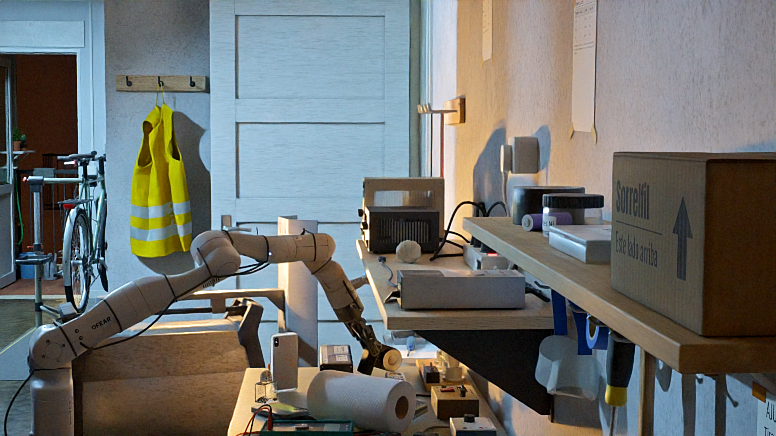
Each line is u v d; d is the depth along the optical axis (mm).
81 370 3611
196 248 2672
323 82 4963
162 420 3707
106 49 5147
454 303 1892
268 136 4973
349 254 5022
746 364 681
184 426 3733
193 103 5189
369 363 3020
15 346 7661
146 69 5164
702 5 1230
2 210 10488
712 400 1201
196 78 5164
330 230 5011
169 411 3713
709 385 1210
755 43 1082
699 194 702
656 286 791
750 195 694
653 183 797
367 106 4962
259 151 4977
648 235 810
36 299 7481
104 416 3645
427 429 2482
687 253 725
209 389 3752
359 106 4961
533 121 2179
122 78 5143
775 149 1036
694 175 711
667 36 1352
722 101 1170
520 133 2316
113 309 2574
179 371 3718
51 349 2525
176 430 3725
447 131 3585
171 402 3713
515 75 2373
